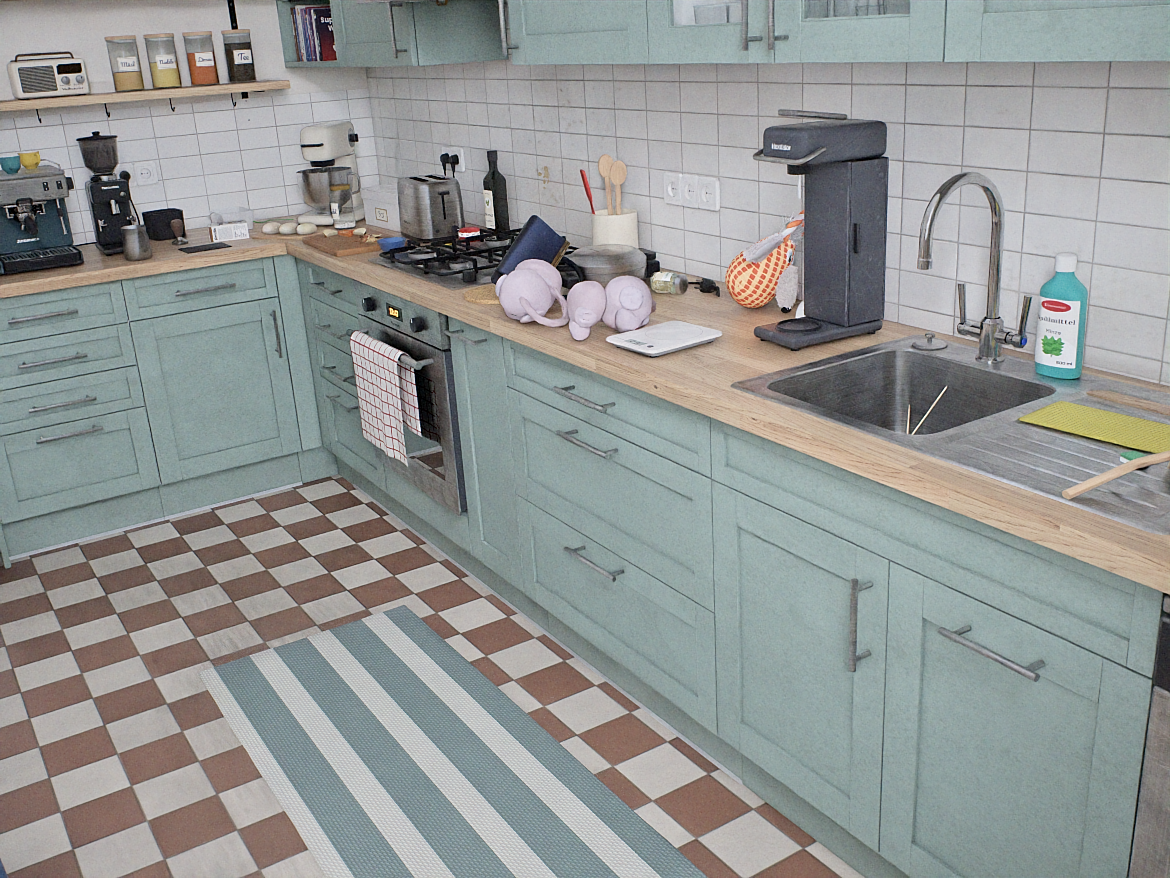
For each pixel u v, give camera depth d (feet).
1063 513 4.914
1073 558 4.956
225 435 13.064
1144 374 6.535
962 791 5.906
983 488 5.215
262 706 9.273
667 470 7.503
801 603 6.676
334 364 12.755
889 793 6.361
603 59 8.453
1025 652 5.305
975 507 5.193
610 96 10.327
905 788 6.238
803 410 6.346
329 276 12.223
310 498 13.493
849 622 6.353
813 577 6.527
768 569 6.869
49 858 7.676
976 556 5.456
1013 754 5.549
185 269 12.206
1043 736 5.363
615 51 8.304
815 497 6.351
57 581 11.733
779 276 8.342
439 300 9.611
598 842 7.508
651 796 7.956
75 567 12.030
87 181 12.689
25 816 8.116
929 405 7.315
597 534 8.502
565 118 11.040
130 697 9.545
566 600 9.248
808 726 6.895
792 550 6.591
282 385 13.258
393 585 11.236
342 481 13.956
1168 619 4.581
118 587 11.524
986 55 5.692
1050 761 5.362
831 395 7.204
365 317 11.307
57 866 7.596
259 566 11.810
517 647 9.978
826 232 7.579
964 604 5.558
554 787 8.080
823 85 8.108
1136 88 6.182
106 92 13.114
